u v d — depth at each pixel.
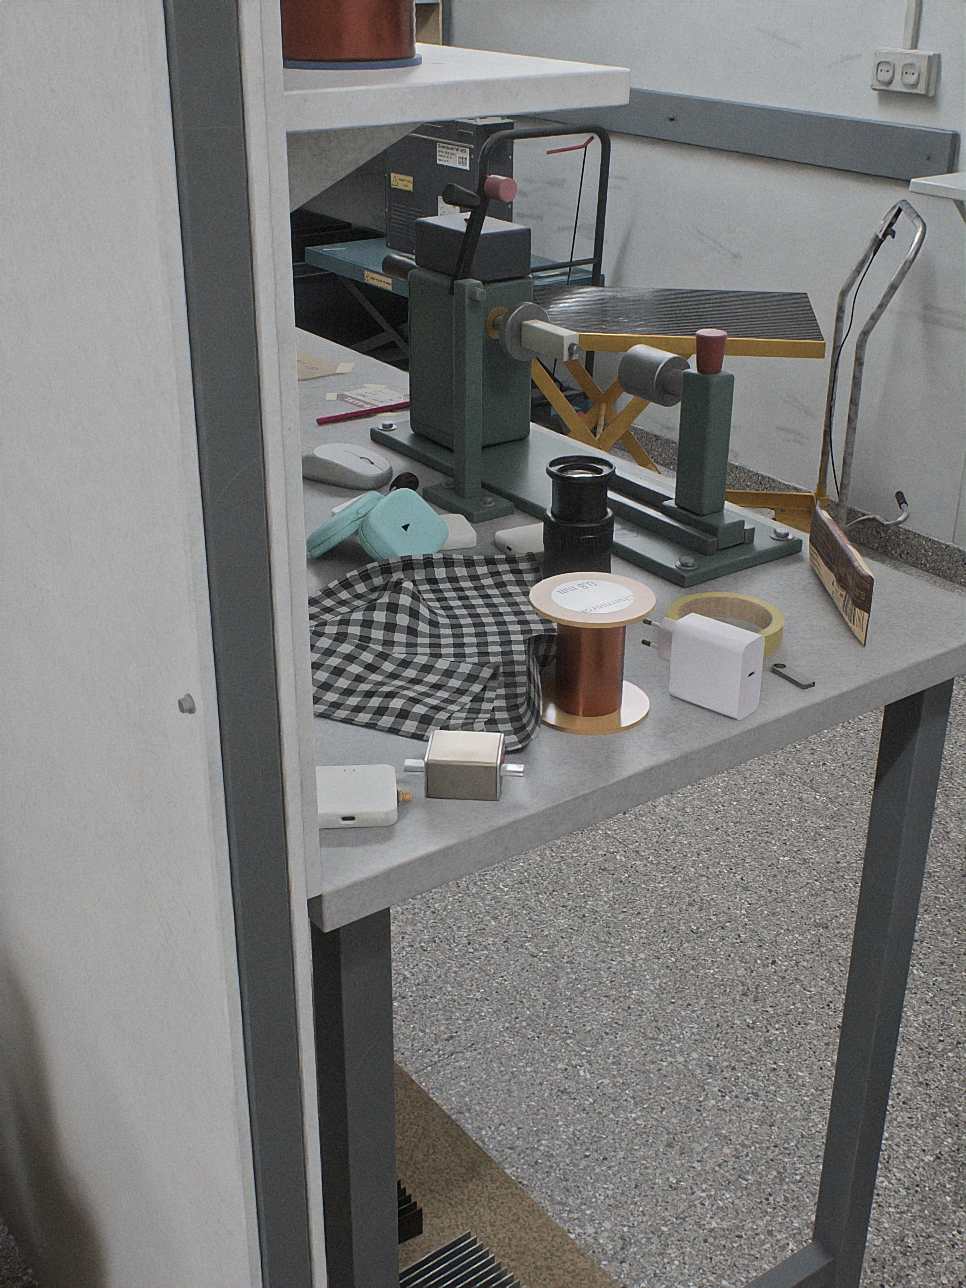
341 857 0.968
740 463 4.160
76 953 1.147
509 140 4.160
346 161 0.924
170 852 0.921
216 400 0.763
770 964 2.327
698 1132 2.006
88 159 0.761
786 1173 1.942
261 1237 1.005
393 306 5.005
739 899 2.479
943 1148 1.983
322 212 5.593
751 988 2.275
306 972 0.942
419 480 1.607
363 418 1.801
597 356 4.535
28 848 1.183
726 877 2.535
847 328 3.740
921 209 3.479
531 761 1.079
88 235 0.785
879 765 1.368
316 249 4.529
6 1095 1.478
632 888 2.505
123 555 0.860
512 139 3.844
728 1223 1.867
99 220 0.769
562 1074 2.104
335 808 0.997
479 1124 2.016
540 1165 1.951
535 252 4.648
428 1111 1.755
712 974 2.304
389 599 1.271
